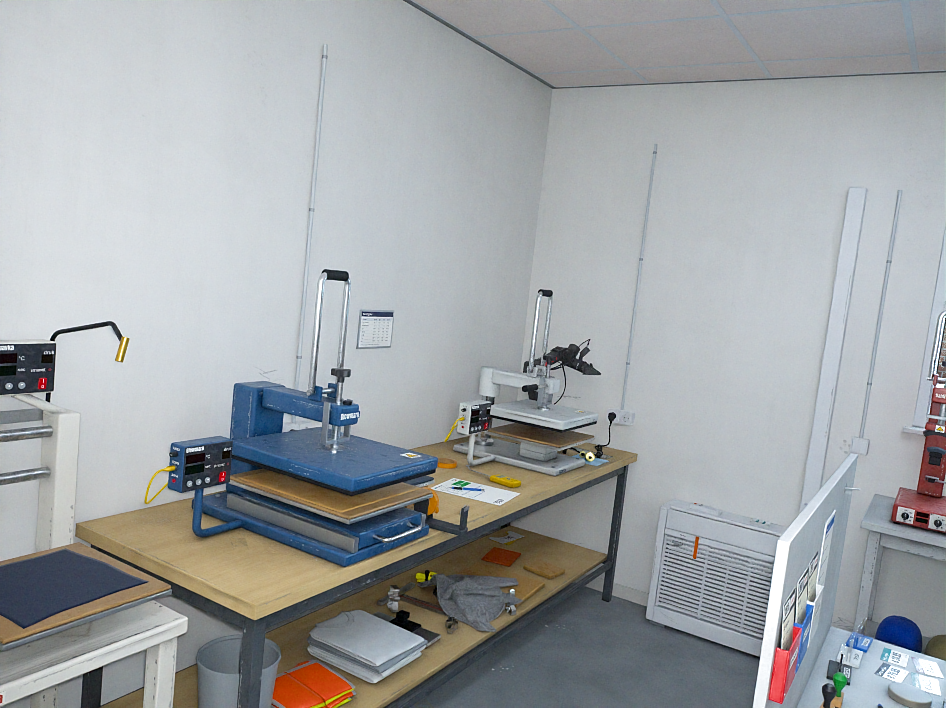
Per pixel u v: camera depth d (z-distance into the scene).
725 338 3.826
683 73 3.724
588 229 4.200
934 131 3.333
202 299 2.513
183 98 2.349
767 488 3.739
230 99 2.494
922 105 3.355
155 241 2.338
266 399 2.472
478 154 3.760
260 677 1.924
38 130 2.004
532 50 3.616
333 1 2.812
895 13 2.725
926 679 1.773
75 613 1.616
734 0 2.763
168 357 2.435
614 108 4.103
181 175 2.381
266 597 1.878
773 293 3.701
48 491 2.026
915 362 3.394
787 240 3.661
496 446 3.700
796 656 1.272
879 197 3.451
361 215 3.106
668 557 3.841
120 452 2.339
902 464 3.431
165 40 2.271
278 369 2.842
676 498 3.979
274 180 2.697
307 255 2.860
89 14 2.073
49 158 2.038
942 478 3.154
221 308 2.582
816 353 3.606
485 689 3.079
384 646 2.674
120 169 2.210
